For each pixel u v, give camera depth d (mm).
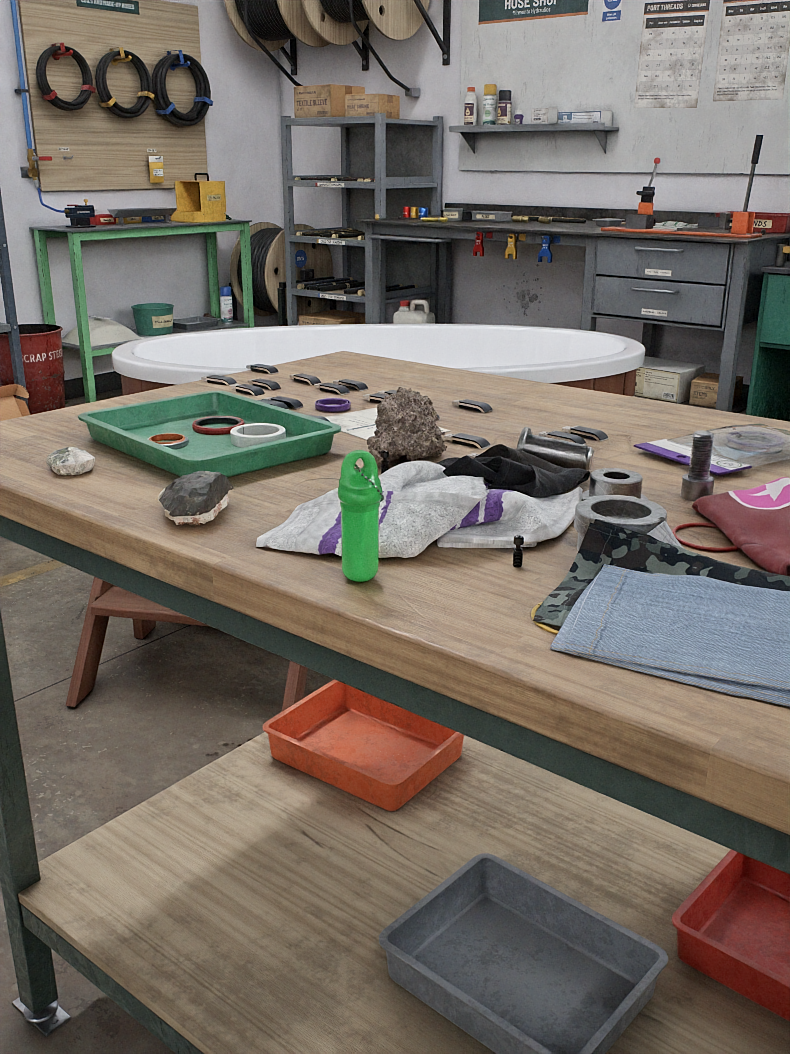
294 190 5860
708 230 3791
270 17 5016
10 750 1269
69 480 1003
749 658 627
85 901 1315
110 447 1118
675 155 4365
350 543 747
